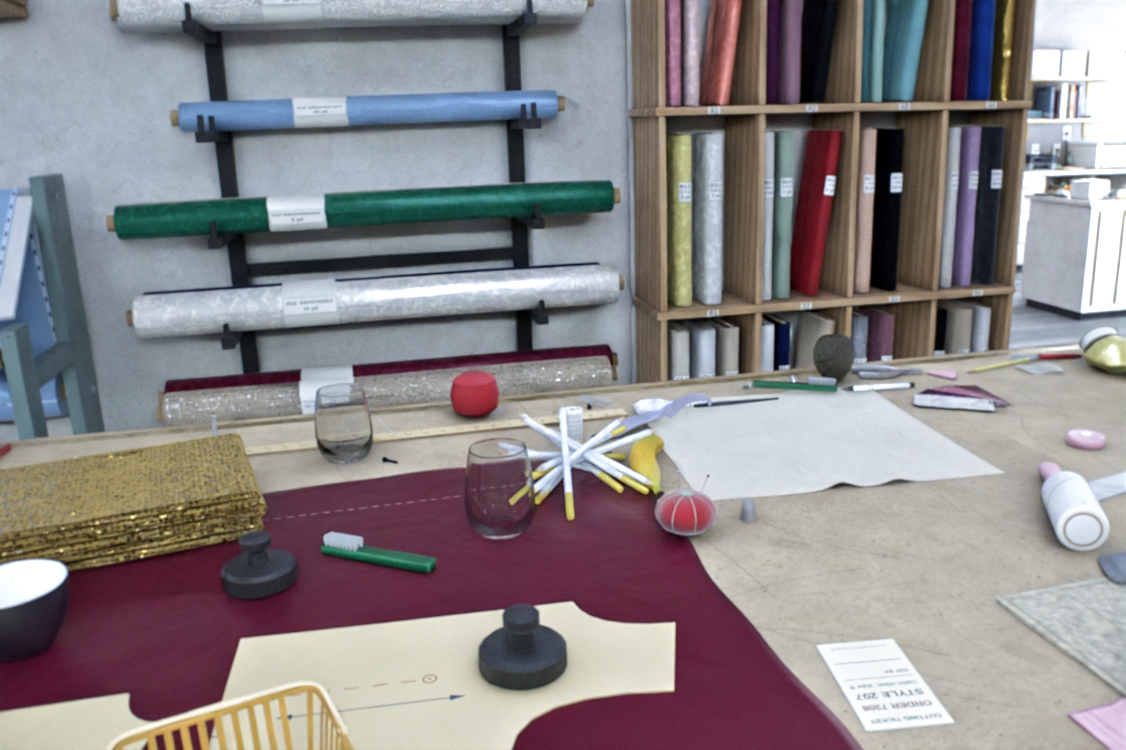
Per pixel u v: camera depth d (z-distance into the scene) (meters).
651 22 2.801
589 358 2.955
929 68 3.063
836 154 3.021
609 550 0.993
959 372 1.616
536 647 0.767
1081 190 5.833
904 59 3.019
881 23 2.938
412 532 1.052
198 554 1.010
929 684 0.738
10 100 2.706
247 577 0.907
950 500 1.088
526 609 0.771
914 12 2.975
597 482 1.179
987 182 3.180
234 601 0.906
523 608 0.773
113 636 0.846
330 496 1.160
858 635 0.813
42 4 2.660
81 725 0.713
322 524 1.080
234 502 1.033
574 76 3.048
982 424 1.346
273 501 1.150
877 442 1.287
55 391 2.731
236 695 0.750
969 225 3.189
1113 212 5.748
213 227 2.531
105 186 2.826
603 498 1.129
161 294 2.661
